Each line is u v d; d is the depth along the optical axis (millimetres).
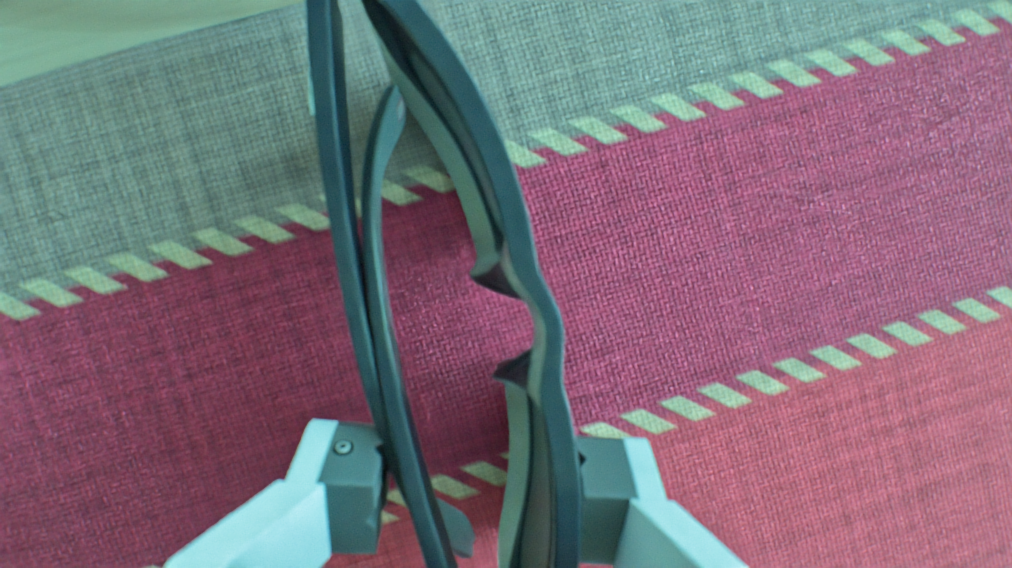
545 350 97
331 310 140
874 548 154
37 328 135
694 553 93
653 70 143
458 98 93
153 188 135
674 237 146
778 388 150
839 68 147
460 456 144
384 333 107
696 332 147
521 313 144
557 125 142
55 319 135
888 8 147
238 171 136
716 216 146
